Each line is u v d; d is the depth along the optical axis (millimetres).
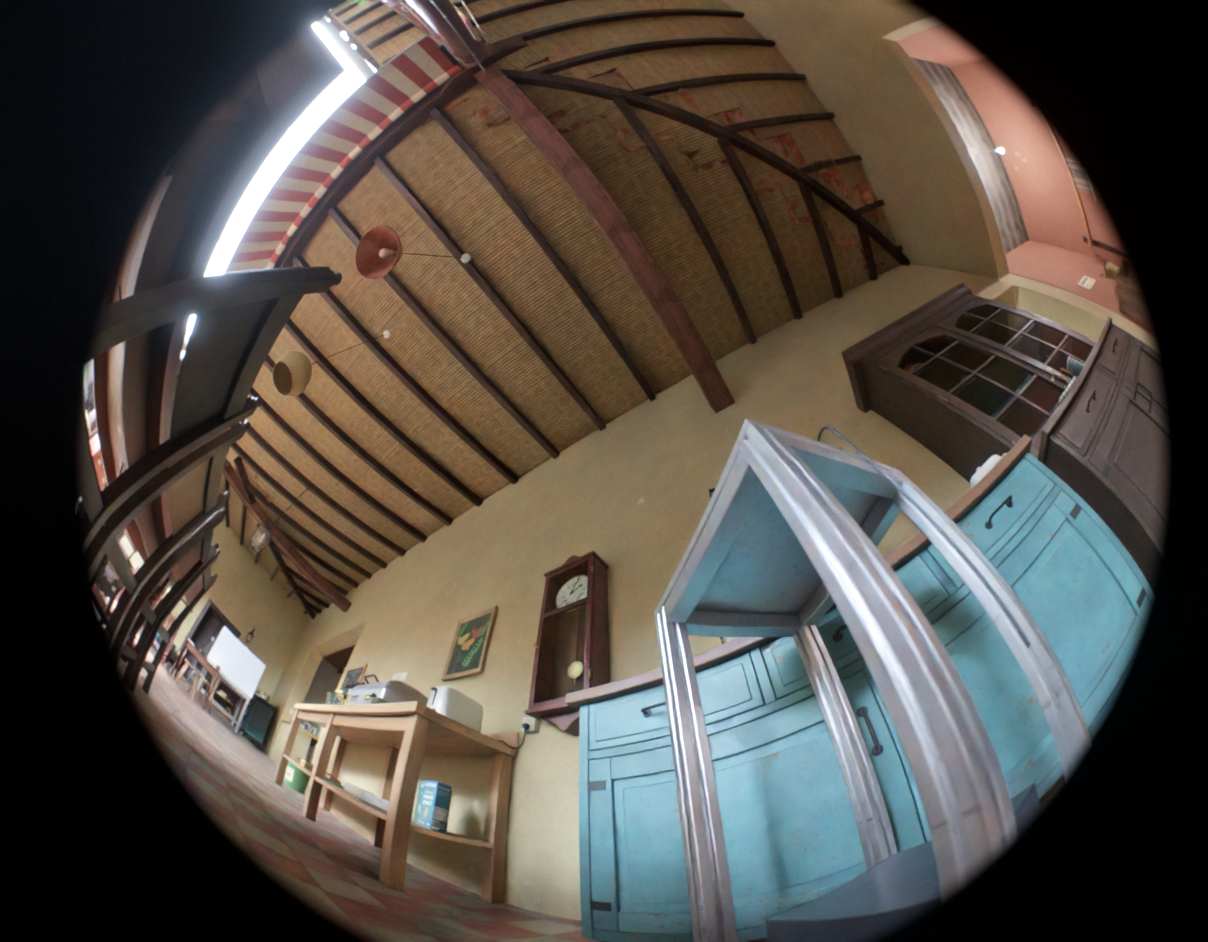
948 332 1265
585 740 745
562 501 3072
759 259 2951
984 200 1211
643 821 487
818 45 1133
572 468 3518
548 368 3305
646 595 1718
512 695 1579
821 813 334
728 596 610
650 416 3447
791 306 3298
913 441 1386
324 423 3076
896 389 1360
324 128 875
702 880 182
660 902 275
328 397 3003
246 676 2377
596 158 2167
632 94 1687
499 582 2584
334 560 4696
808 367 2504
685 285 3071
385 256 1360
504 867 664
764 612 646
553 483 3494
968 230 1618
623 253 2164
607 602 1813
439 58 924
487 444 3855
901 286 2603
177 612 2189
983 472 627
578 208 2454
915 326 1491
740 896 235
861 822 239
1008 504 500
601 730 750
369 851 555
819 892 167
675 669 492
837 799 342
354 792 835
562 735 1247
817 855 253
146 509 300
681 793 321
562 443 4023
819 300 3300
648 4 1181
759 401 2541
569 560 2087
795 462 368
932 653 143
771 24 1201
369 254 1345
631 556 2021
